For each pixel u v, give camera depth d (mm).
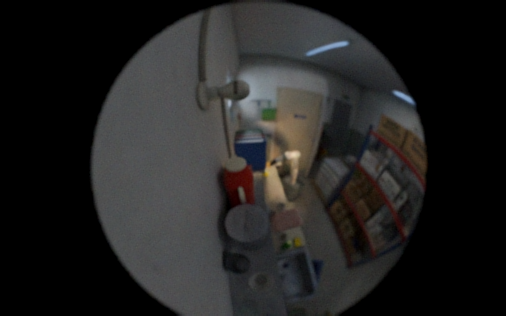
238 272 232
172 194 129
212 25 113
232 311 118
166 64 68
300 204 2122
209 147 325
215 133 394
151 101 73
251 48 1262
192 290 71
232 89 218
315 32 434
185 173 177
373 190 1006
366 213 918
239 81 215
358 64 732
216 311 68
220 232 324
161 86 81
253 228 266
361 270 666
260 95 1497
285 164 2443
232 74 951
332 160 1848
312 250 1340
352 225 1175
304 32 513
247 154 983
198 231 184
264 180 1670
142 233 52
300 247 786
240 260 317
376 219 713
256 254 341
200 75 187
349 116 2735
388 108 1154
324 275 912
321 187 2169
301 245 791
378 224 698
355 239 1072
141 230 52
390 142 569
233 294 192
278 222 992
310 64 1754
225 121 531
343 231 1307
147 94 61
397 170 560
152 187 88
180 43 63
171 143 134
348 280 638
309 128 1940
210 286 126
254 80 1328
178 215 133
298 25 386
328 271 951
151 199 83
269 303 162
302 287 532
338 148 3585
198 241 170
